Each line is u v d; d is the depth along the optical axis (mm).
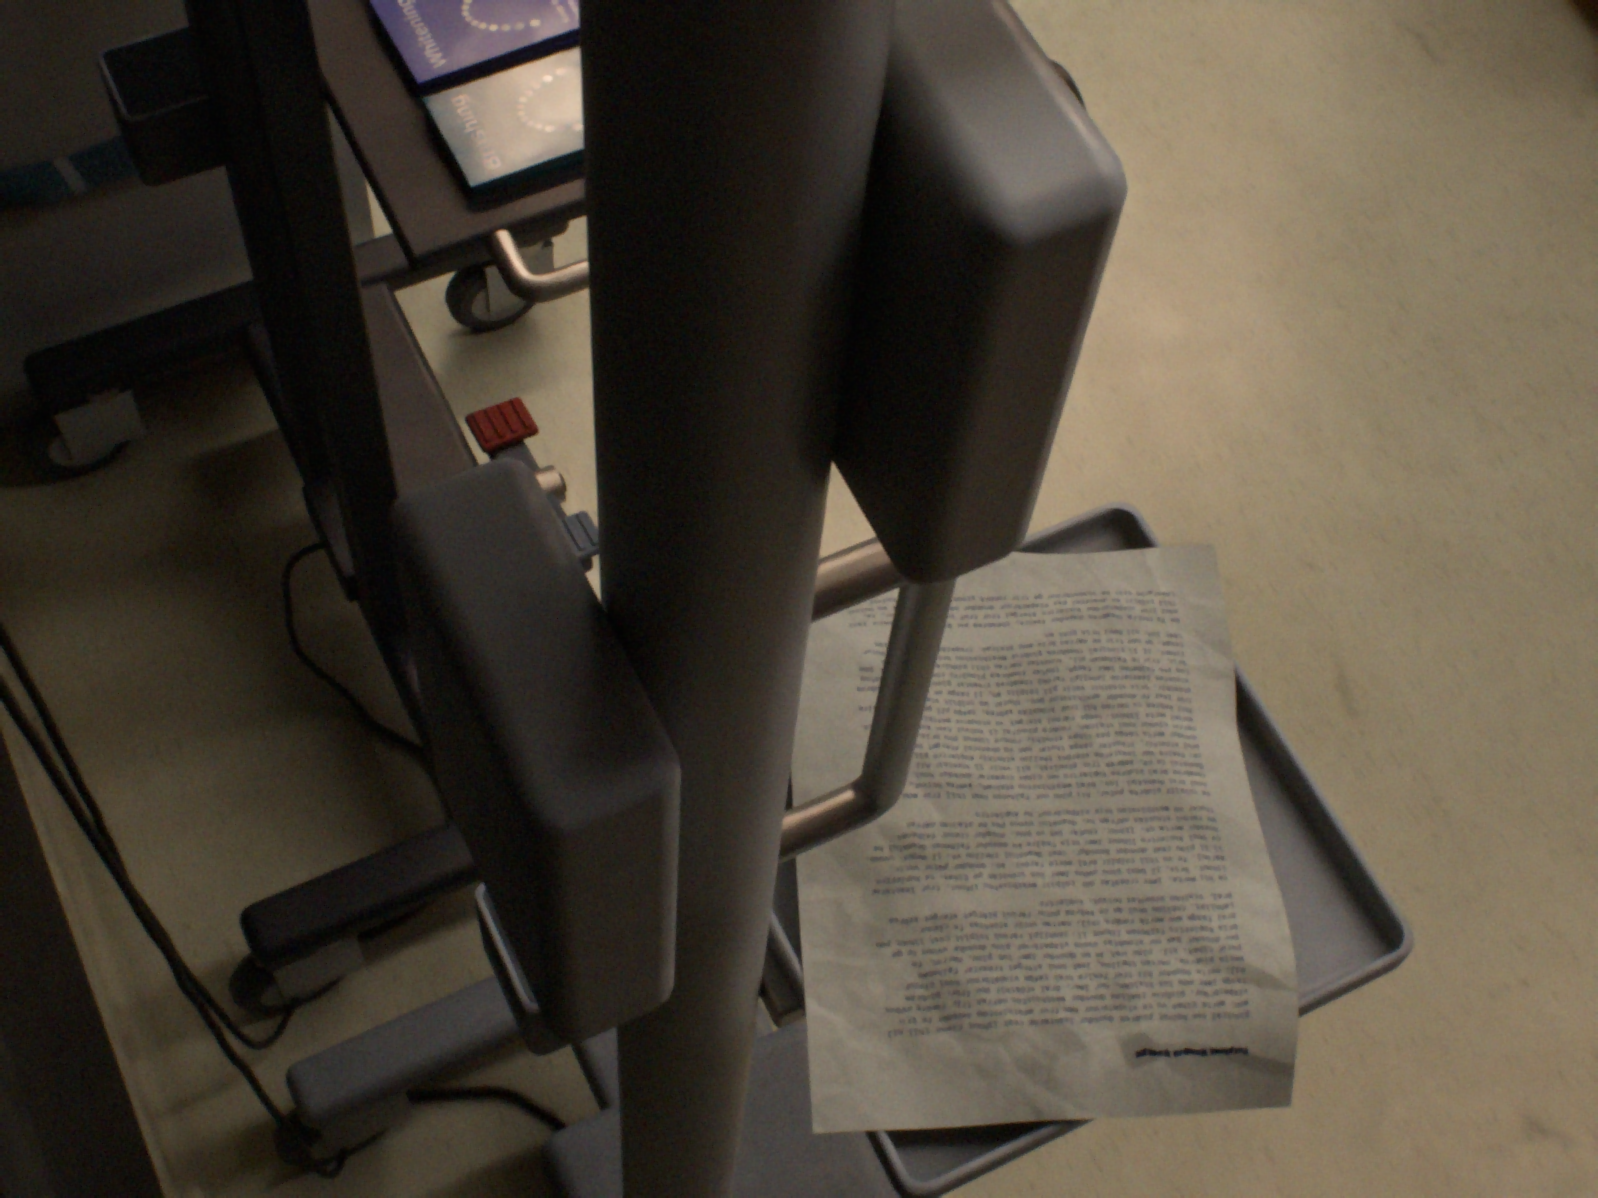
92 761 1876
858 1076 925
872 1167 1527
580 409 2090
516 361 2113
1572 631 2041
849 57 424
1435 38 2410
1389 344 2194
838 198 463
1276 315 2203
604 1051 1615
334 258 1358
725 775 694
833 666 1010
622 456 551
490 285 2056
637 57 420
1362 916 995
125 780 1869
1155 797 992
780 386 512
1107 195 460
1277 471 2108
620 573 606
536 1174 1726
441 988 1797
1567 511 2108
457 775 722
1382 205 2285
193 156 1491
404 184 1208
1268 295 2215
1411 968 1862
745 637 617
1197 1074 939
